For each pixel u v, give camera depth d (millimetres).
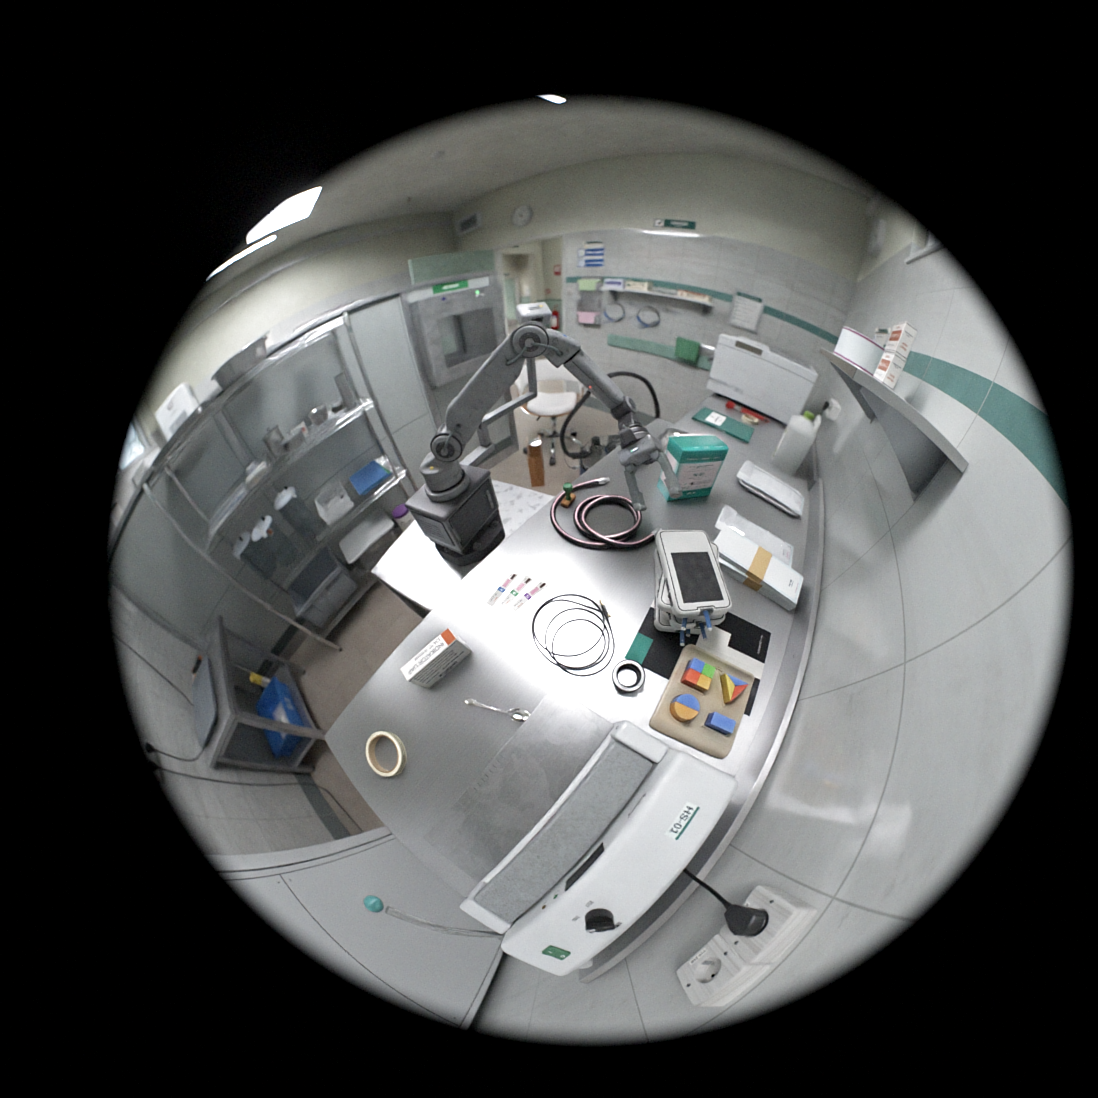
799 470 996
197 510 359
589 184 738
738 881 182
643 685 497
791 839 180
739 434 1092
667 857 198
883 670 229
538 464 1929
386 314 789
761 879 157
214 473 415
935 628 159
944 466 180
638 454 511
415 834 296
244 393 393
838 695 300
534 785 336
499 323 1292
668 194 673
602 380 452
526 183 772
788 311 1101
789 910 72
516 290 6523
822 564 593
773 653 528
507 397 1905
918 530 242
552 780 343
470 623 555
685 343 1751
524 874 204
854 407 640
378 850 410
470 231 1413
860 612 347
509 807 312
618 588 614
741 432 1108
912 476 251
